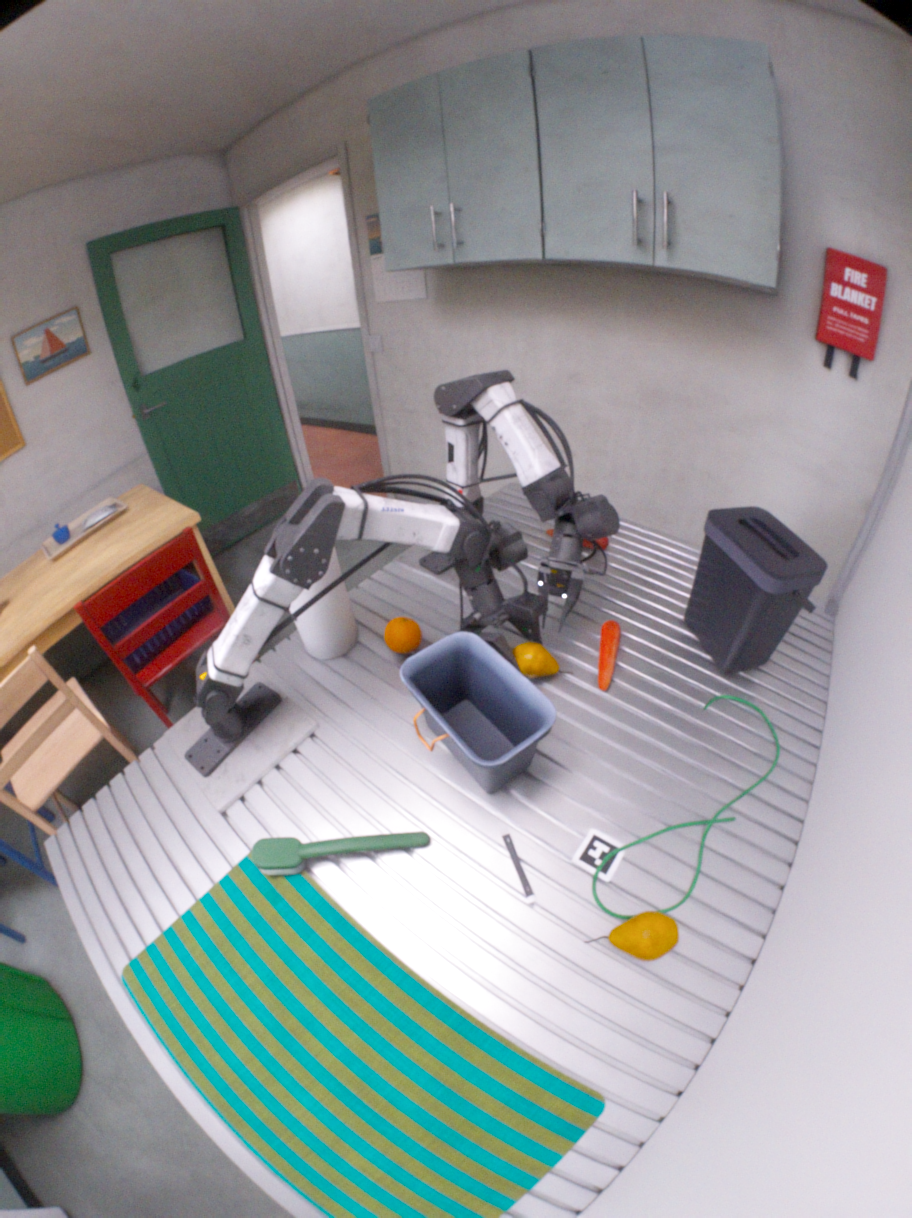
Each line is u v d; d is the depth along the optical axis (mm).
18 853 891
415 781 645
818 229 558
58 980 835
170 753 694
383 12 381
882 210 378
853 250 530
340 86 830
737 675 731
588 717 703
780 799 550
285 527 559
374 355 1833
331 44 538
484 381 664
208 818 606
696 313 971
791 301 761
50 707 1172
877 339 633
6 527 1510
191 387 1969
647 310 1058
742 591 627
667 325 1053
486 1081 339
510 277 1237
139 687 1187
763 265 591
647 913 434
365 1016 404
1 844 827
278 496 2782
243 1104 300
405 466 2195
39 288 1068
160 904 498
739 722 660
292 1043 372
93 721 1036
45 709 1166
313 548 532
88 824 594
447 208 912
